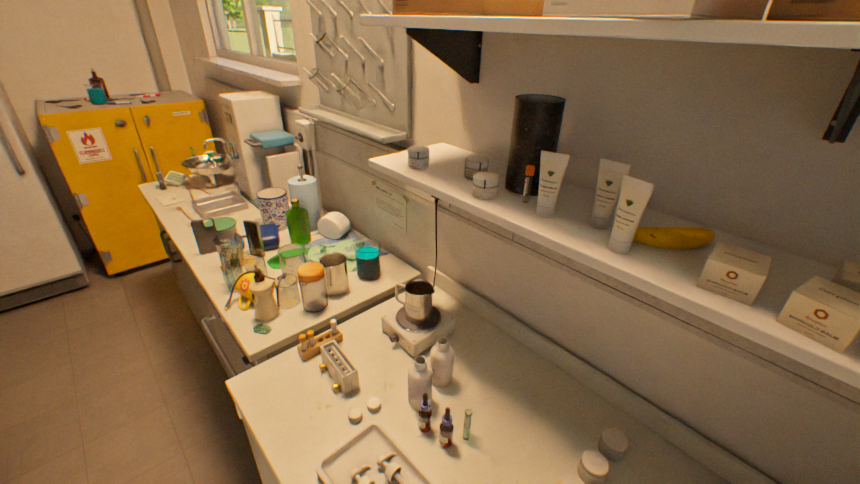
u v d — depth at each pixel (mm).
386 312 1300
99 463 1731
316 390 1020
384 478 825
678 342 866
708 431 878
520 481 831
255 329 1203
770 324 504
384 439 897
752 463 828
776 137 641
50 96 2764
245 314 1273
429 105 1222
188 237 1702
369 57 1336
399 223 1552
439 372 1007
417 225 1468
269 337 1184
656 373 929
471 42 993
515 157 825
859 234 604
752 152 670
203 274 1462
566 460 874
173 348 2337
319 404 984
